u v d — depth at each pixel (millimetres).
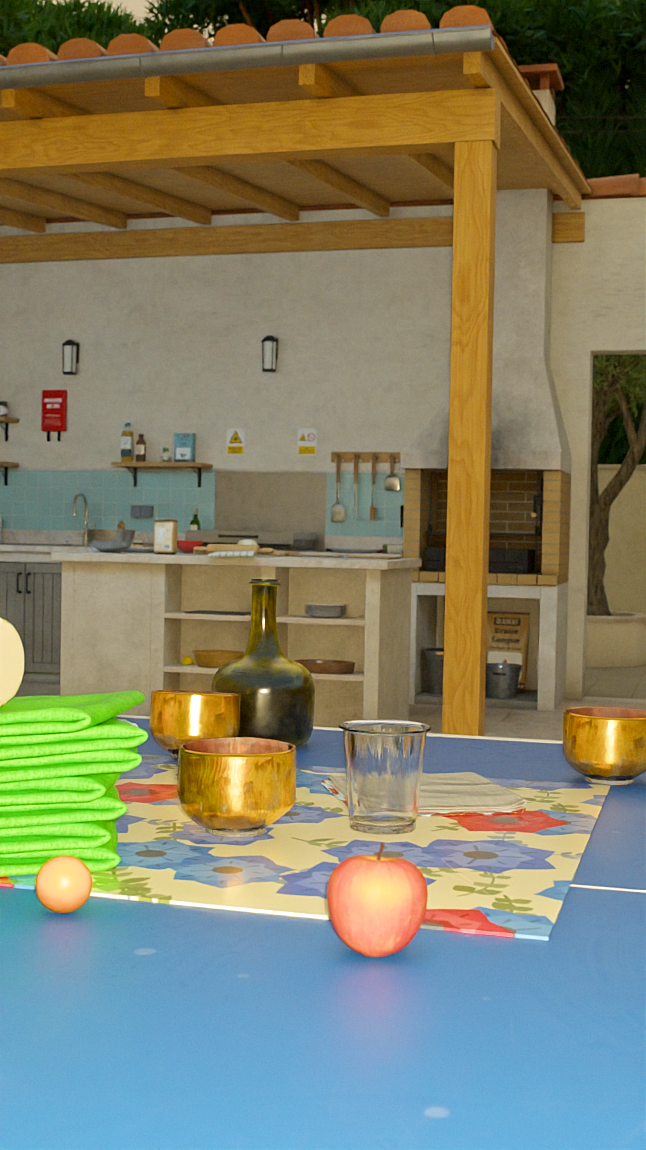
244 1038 735
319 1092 665
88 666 6807
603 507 11291
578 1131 625
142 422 9482
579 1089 674
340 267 9077
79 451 9615
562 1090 672
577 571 8713
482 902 1009
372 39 4821
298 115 5308
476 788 1417
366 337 9042
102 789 1064
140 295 9463
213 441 9346
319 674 6494
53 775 1065
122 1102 648
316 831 1239
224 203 8957
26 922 942
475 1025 761
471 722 5188
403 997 806
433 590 8294
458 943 915
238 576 6817
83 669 6815
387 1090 669
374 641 6413
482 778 1471
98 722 1096
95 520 9585
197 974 840
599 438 11616
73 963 855
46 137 5597
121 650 6758
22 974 831
